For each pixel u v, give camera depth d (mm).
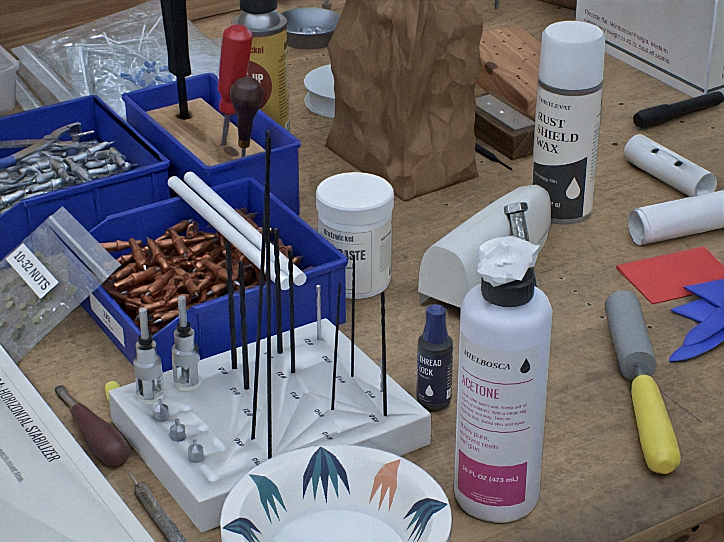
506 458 1223
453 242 1490
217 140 1687
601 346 1471
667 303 1533
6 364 1416
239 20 1731
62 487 1271
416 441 1335
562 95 1588
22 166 1706
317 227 1658
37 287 1475
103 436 1316
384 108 1704
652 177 1749
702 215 1623
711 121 1866
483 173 1758
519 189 1582
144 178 1628
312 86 1889
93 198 1607
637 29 1969
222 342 1436
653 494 1291
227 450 1289
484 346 1175
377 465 1247
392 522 1239
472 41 1662
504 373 1181
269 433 1271
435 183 1721
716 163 1777
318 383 1368
